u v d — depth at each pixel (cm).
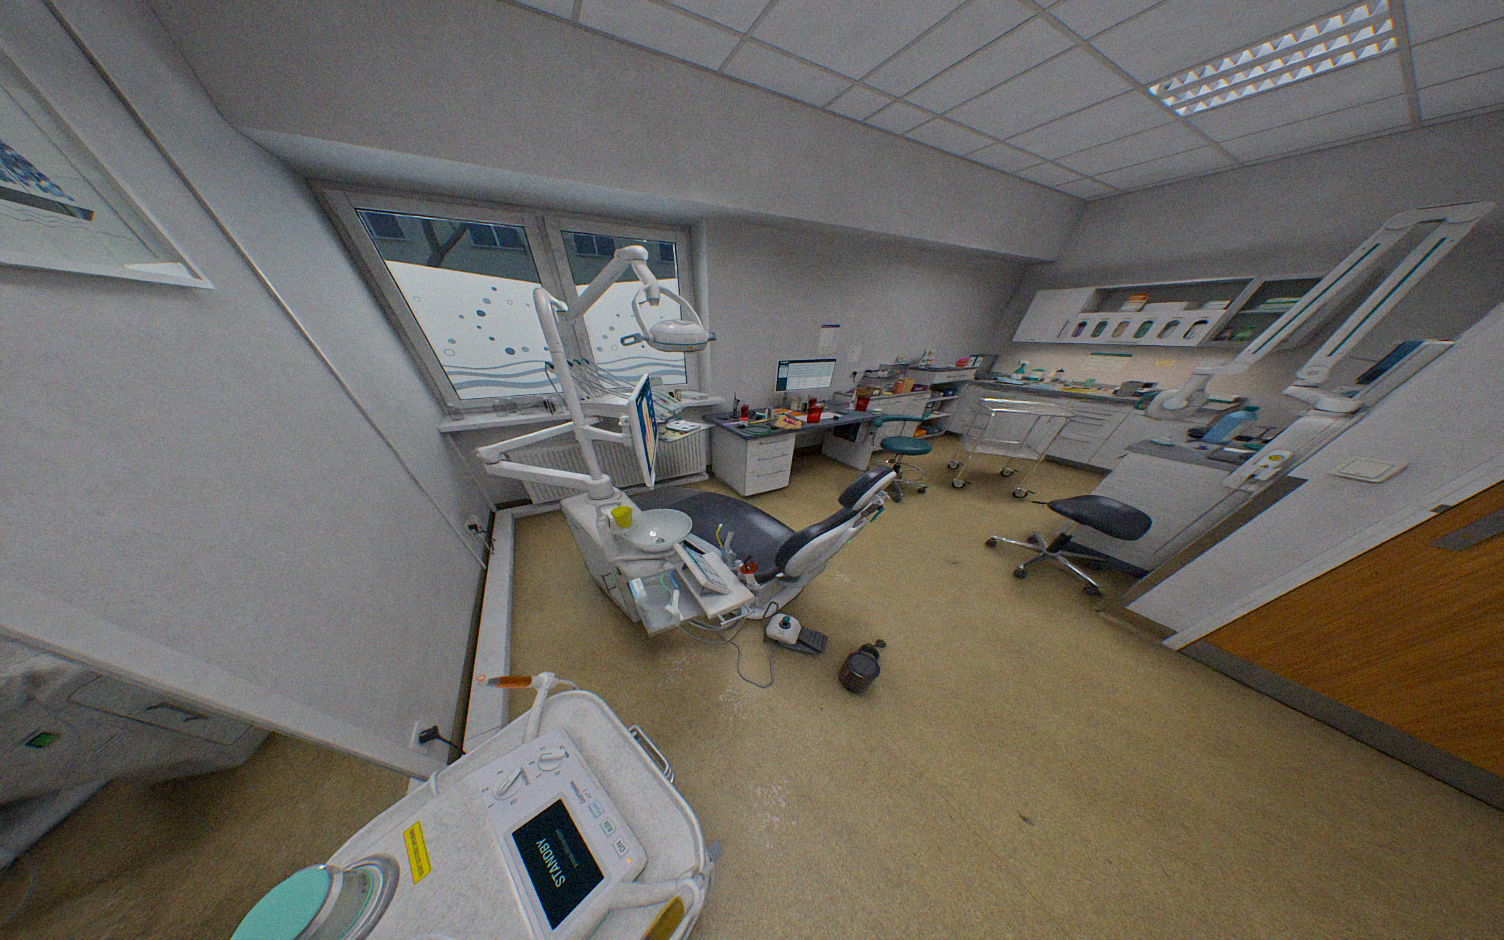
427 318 185.0
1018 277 352.1
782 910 78.4
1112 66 143.1
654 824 46.3
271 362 87.8
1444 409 85.0
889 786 99.6
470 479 215.4
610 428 247.4
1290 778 101.3
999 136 196.0
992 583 178.6
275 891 30.3
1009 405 254.7
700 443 272.0
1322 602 107.9
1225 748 108.5
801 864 85.2
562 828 41.5
